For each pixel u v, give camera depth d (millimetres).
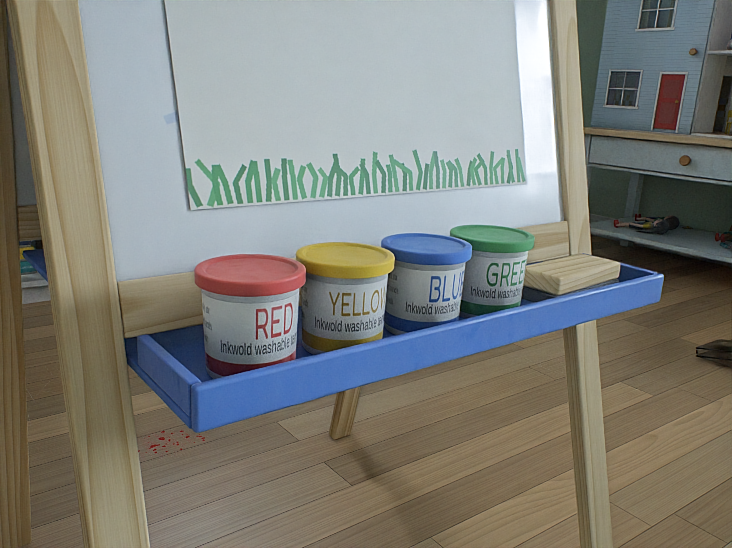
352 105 585
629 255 2737
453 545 964
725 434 1321
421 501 1061
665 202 2807
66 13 444
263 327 425
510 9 702
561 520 1032
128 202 474
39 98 434
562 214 761
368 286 470
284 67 545
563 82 749
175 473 1107
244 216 527
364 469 1141
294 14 550
